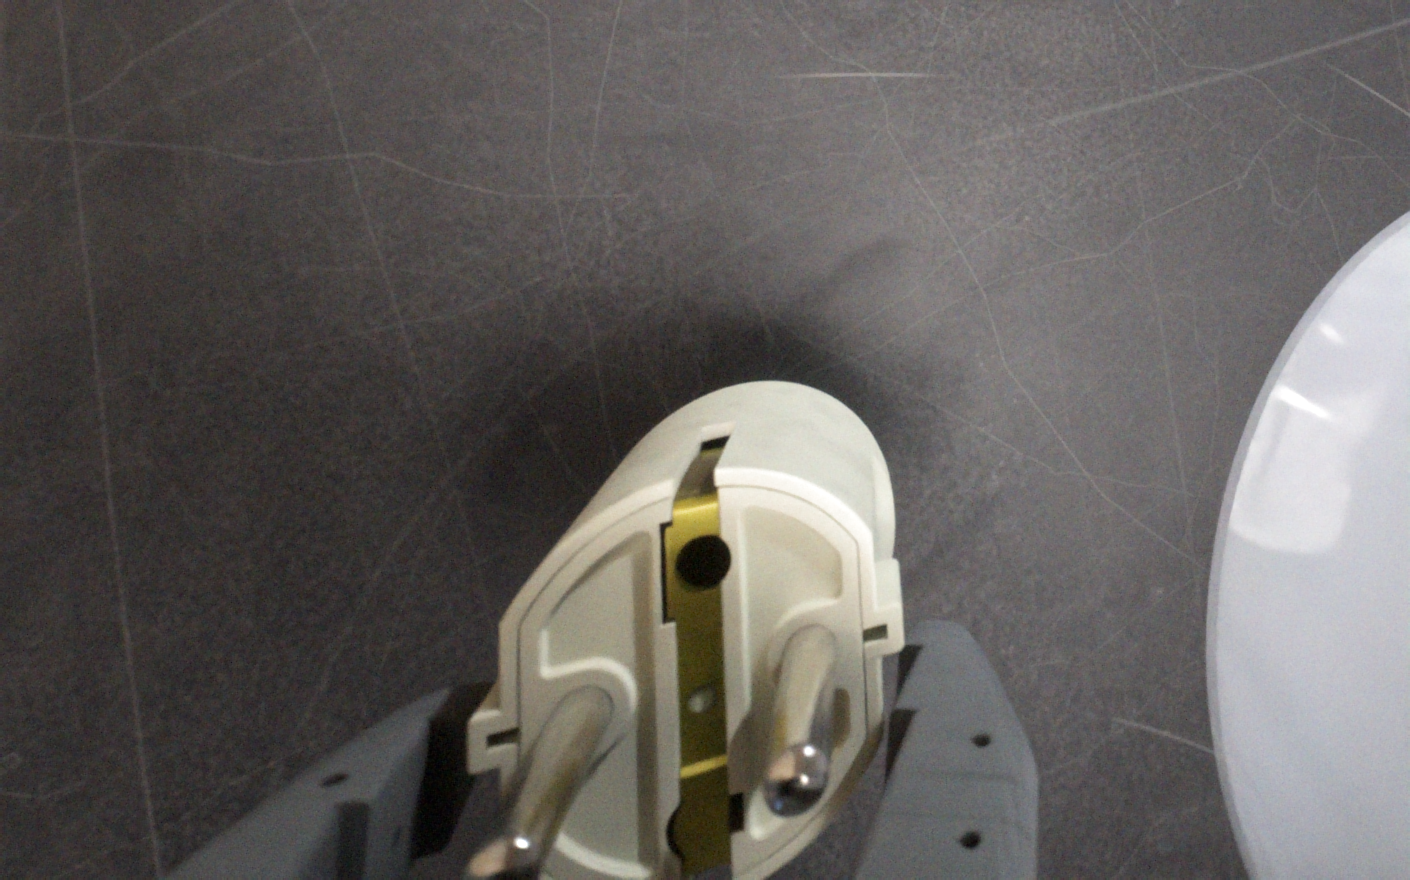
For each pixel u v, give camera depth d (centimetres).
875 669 8.3
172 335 11.5
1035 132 15.5
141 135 11.7
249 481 11.5
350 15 12.7
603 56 13.6
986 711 7.8
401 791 7.1
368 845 6.6
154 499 11.2
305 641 11.4
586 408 12.8
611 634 7.8
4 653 10.5
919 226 14.6
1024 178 15.3
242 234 11.9
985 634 13.9
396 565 11.8
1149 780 14.3
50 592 10.7
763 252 13.8
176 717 10.9
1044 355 14.9
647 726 7.8
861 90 14.7
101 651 10.8
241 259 11.9
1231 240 16.3
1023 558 14.3
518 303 12.7
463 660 11.9
